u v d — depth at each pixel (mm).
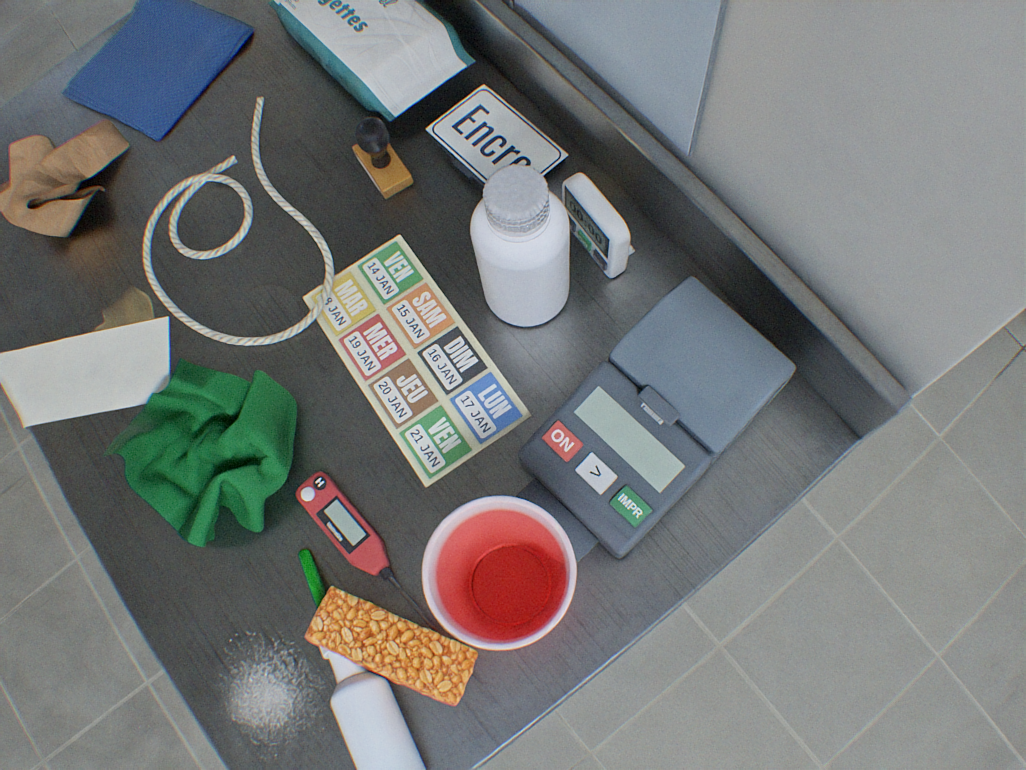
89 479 651
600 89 640
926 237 445
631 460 575
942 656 1355
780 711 1353
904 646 1368
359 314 677
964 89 348
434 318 671
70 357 687
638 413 580
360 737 529
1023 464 1452
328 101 753
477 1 680
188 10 790
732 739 1345
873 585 1408
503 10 674
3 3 2063
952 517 1433
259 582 615
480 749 566
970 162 376
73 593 1504
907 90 382
